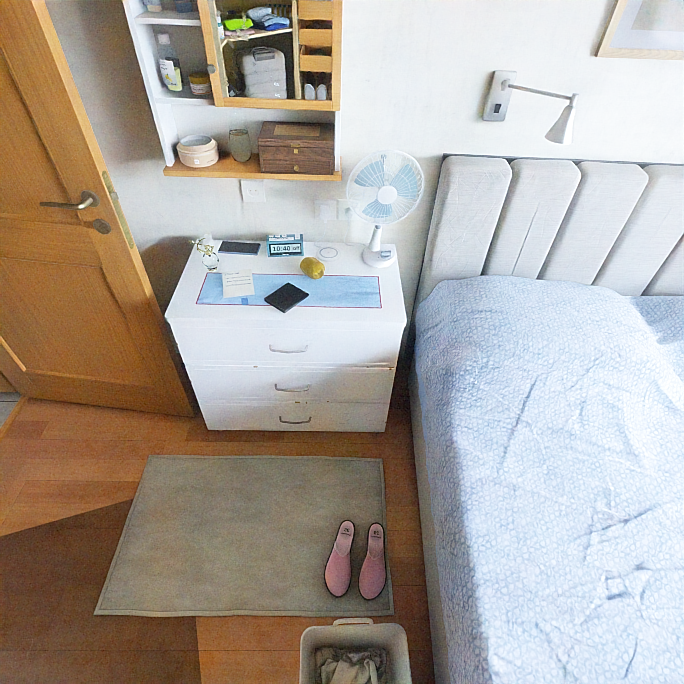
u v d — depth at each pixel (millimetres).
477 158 1442
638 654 886
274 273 1554
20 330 1697
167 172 1357
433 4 1181
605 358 1305
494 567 993
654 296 1655
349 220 1624
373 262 1582
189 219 1652
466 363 1328
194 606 1471
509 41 1243
